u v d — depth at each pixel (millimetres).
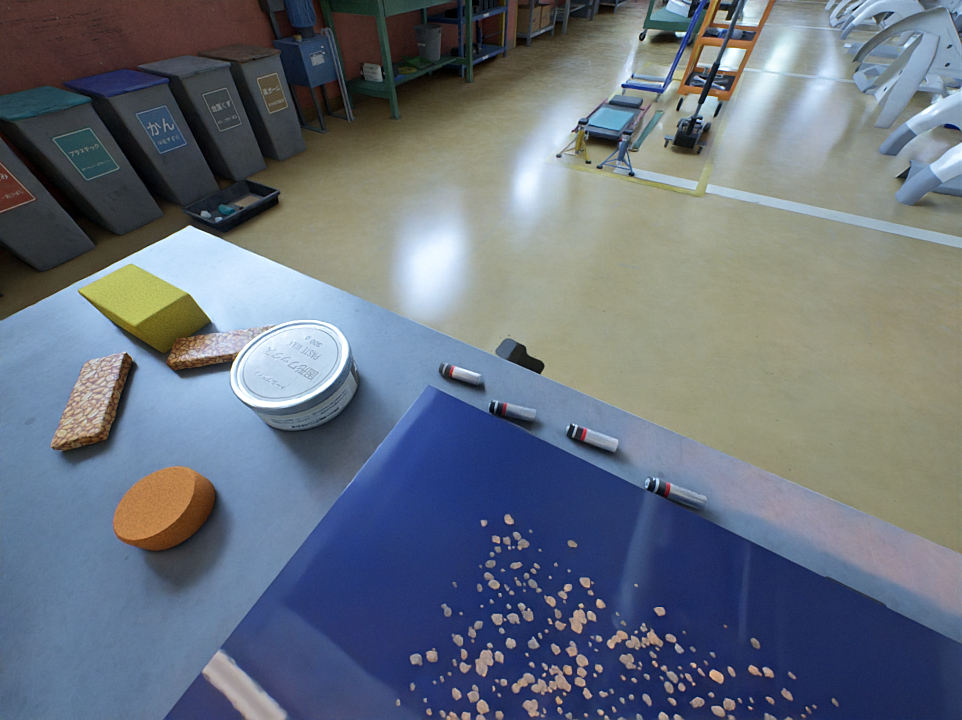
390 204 2174
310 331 397
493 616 255
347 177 2406
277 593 265
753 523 316
